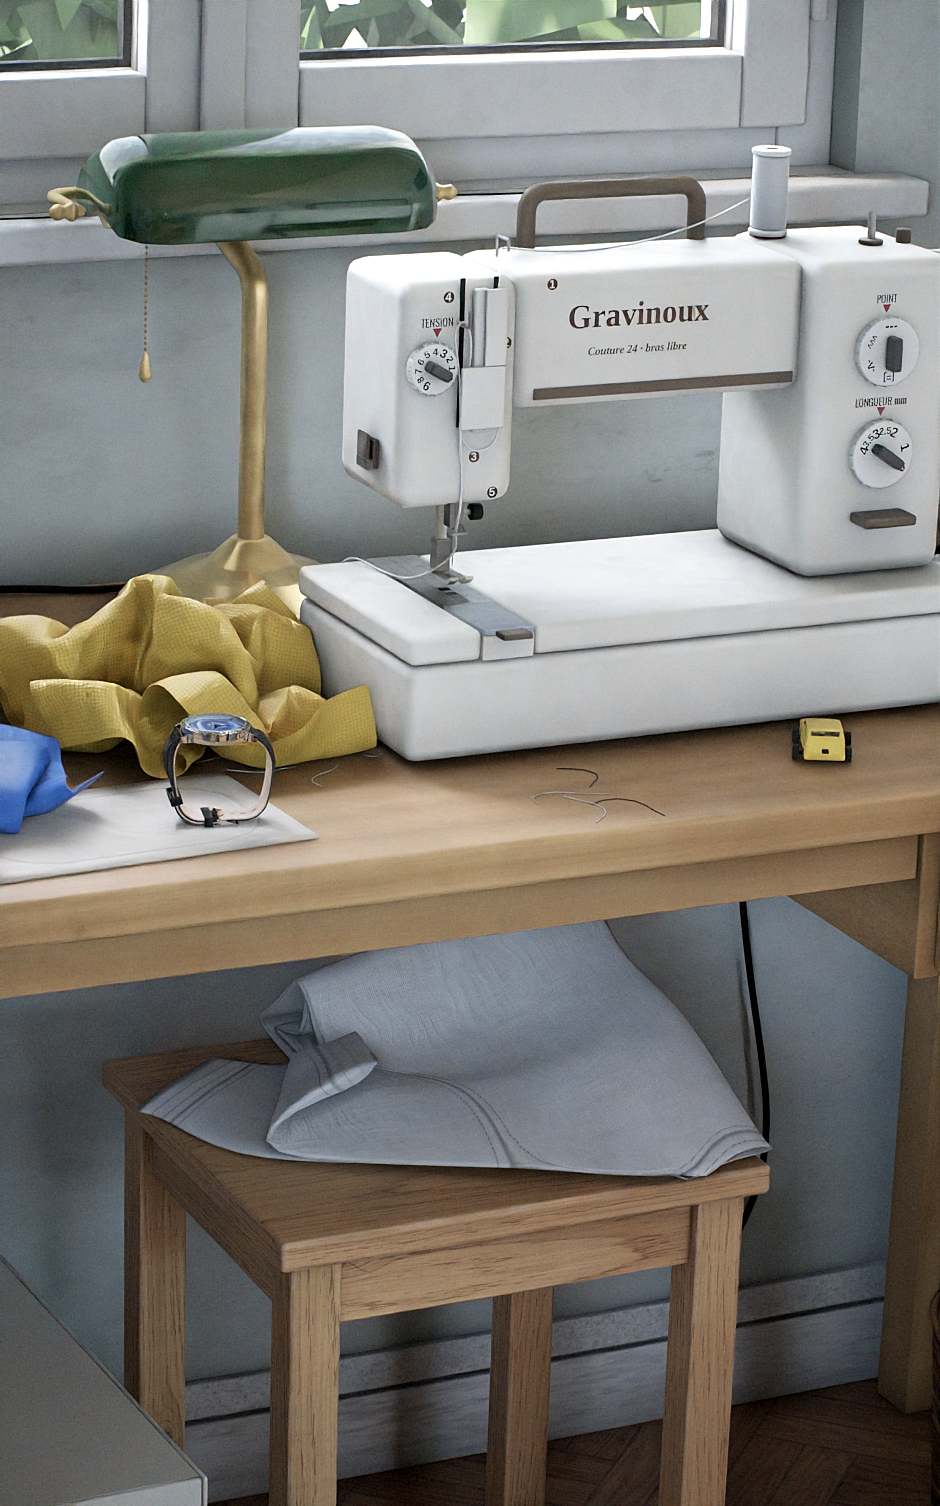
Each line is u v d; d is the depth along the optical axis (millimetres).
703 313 2501
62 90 2744
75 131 2757
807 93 3017
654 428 3002
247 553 2731
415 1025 2732
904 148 3024
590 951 2757
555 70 2897
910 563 2604
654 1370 3240
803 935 3189
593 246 2537
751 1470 3178
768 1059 3209
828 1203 3276
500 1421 2923
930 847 2497
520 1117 2621
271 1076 2704
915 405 2569
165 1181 2704
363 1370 3120
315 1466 2535
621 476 3002
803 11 2968
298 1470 2530
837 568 2581
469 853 2323
